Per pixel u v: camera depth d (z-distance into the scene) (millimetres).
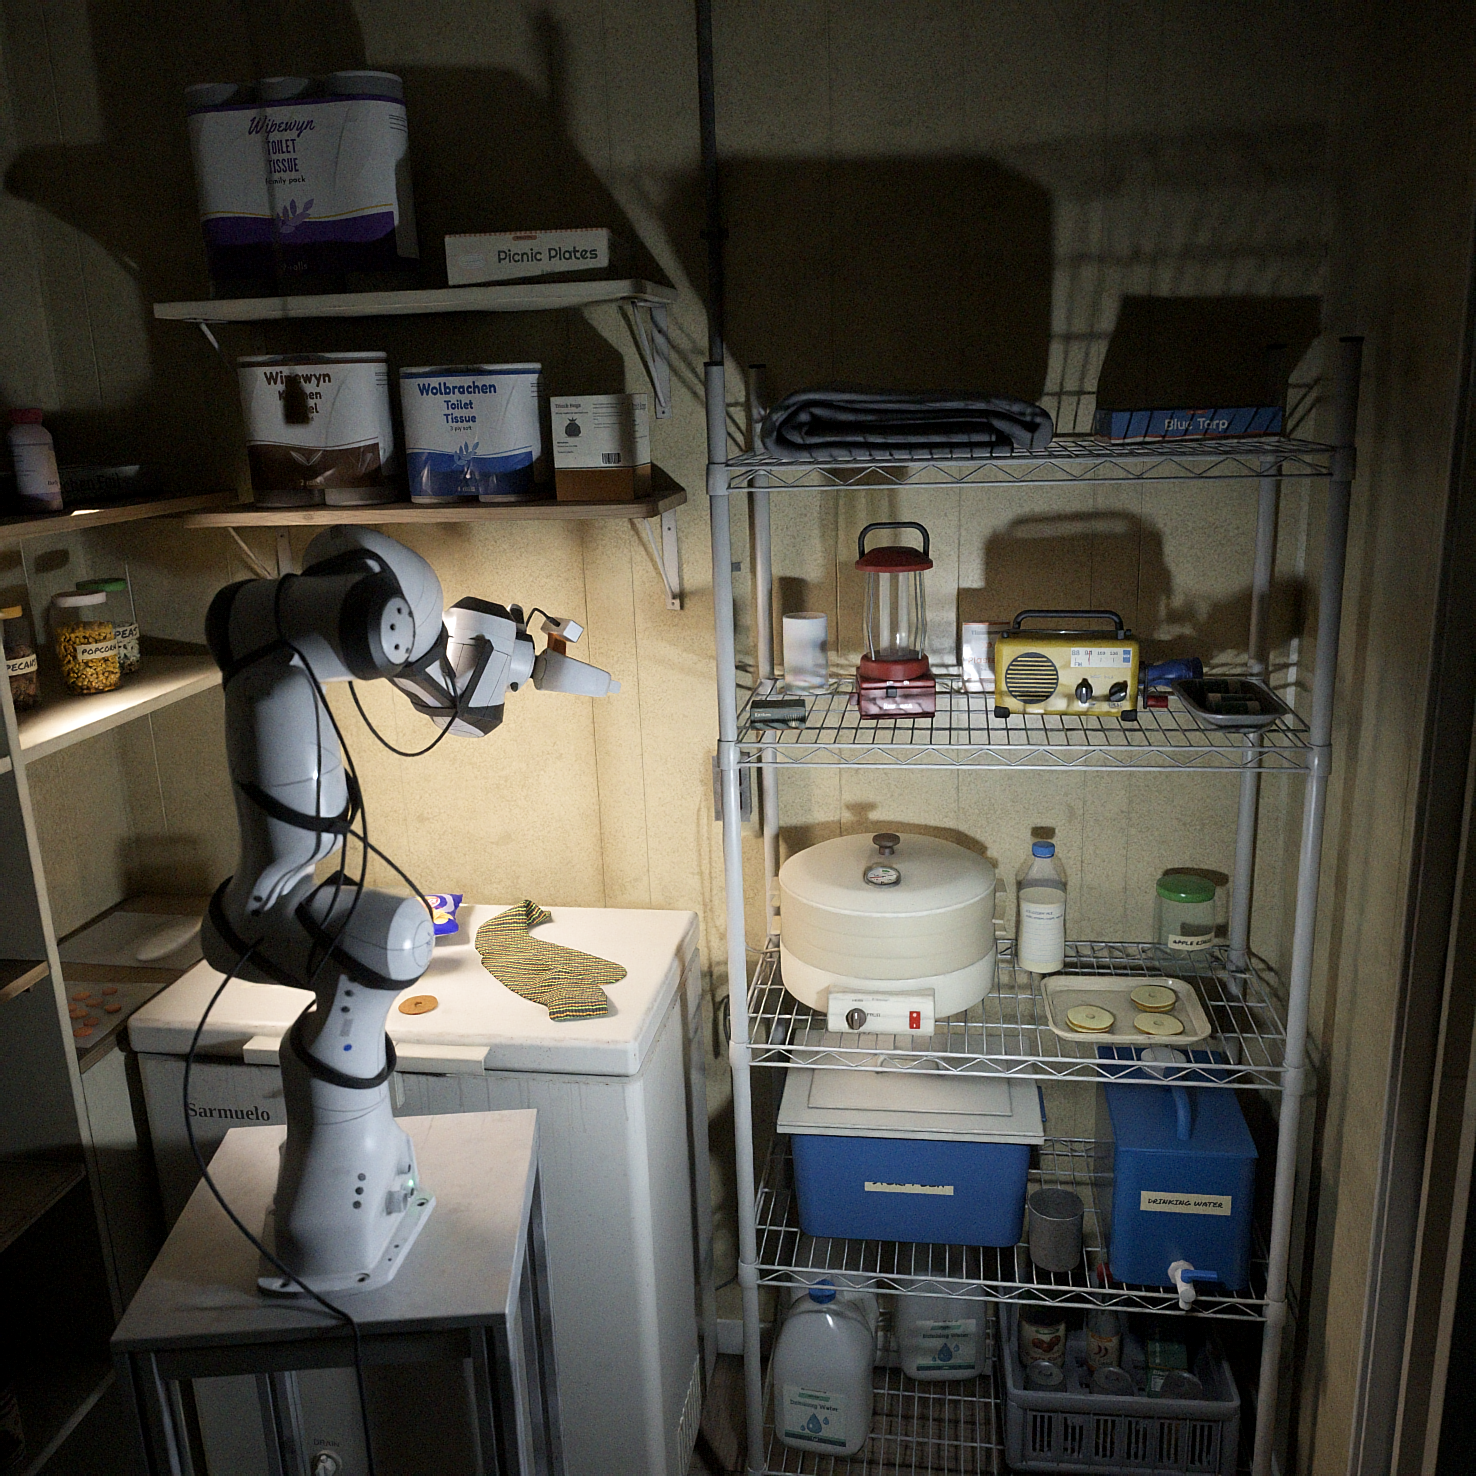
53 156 2114
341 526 1431
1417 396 1502
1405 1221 1583
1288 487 1953
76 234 2143
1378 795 1632
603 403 1907
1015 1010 2233
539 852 2295
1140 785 2101
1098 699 1789
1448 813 1452
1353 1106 1725
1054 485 2004
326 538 1421
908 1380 2409
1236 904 2090
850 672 2127
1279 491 1956
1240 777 2047
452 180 2027
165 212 2109
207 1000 1905
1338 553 1575
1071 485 2000
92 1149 1831
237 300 1881
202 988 1945
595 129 1975
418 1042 1792
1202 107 1843
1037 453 1789
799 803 2198
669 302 1990
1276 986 2139
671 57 1933
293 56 2016
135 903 2370
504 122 1993
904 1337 2213
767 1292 2454
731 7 1904
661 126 1960
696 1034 2150
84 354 2192
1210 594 2009
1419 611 1491
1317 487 1918
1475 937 1441
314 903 1377
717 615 1714
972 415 1682
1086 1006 1909
